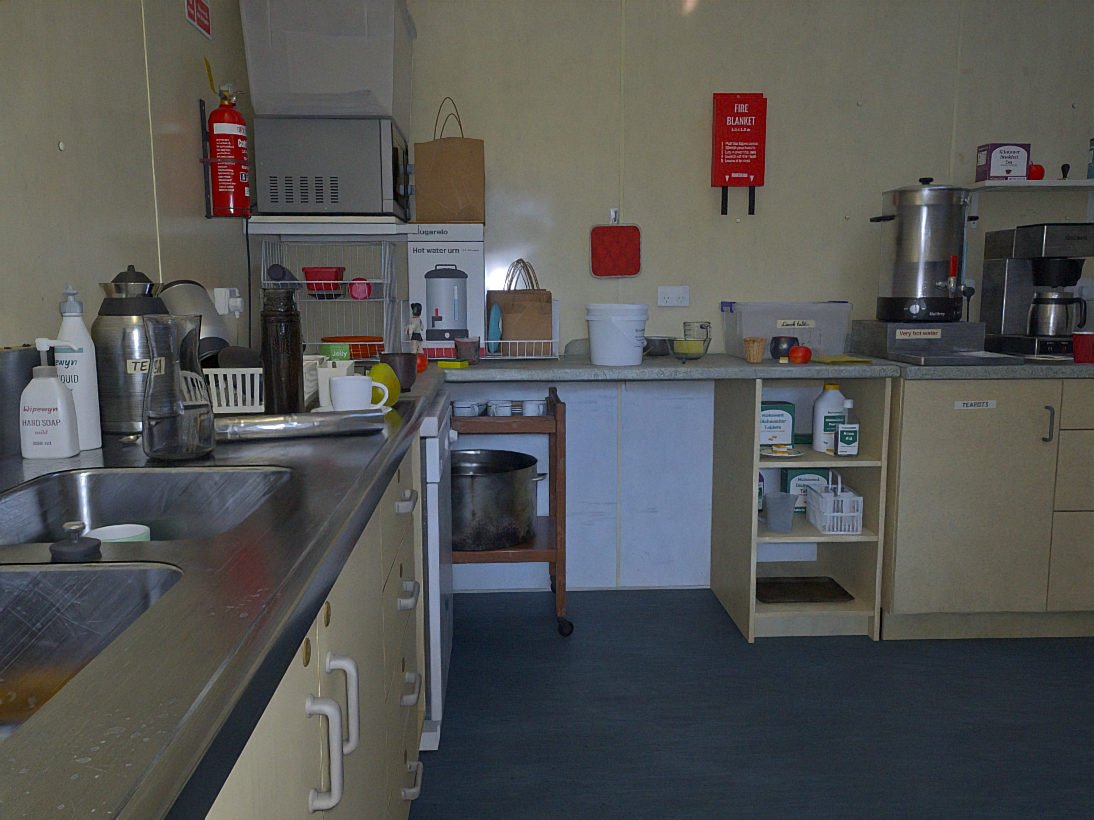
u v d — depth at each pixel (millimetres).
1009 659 2828
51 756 508
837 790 2099
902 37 3249
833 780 2140
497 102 3209
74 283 1645
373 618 1312
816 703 2529
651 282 3322
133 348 1585
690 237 3307
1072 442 2856
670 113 3244
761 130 3217
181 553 887
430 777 2155
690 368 2793
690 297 3337
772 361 3001
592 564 3458
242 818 648
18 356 1428
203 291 2006
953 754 2260
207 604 745
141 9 1975
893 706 2513
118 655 644
